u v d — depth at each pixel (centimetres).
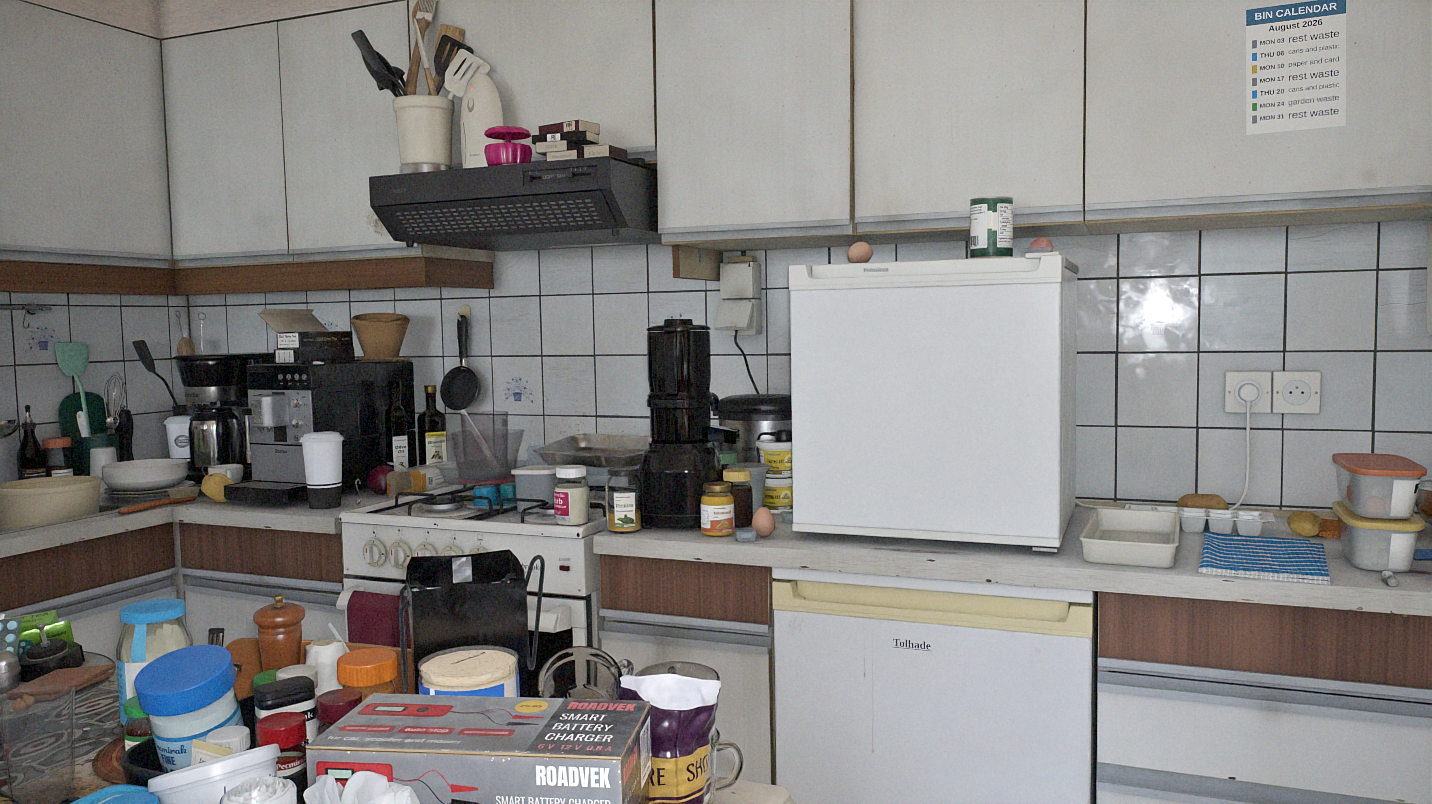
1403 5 170.2
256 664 160.1
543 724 85.0
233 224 268.0
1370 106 173.0
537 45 230.8
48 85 245.1
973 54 196.1
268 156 261.9
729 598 195.1
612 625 206.7
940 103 199.1
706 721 93.3
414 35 242.8
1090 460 224.3
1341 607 155.3
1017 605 177.5
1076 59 189.4
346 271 258.4
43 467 270.2
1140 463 220.5
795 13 206.9
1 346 267.4
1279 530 196.2
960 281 180.1
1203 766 166.2
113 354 296.4
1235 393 211.9
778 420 230.4
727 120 214.7
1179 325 215.6
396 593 221.0
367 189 251.2
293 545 234.4
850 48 203.1
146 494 253.5
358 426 259.5
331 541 230.2
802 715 190.9
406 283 251.9
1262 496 212.3
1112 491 223.1
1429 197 172.2
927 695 181.8
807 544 191.2
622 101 224.1
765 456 222.2
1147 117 185.8
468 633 111.5
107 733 133.1
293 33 256.0
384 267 254.0
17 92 238.4
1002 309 177.9
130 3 264.5
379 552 220.8
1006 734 177.2
